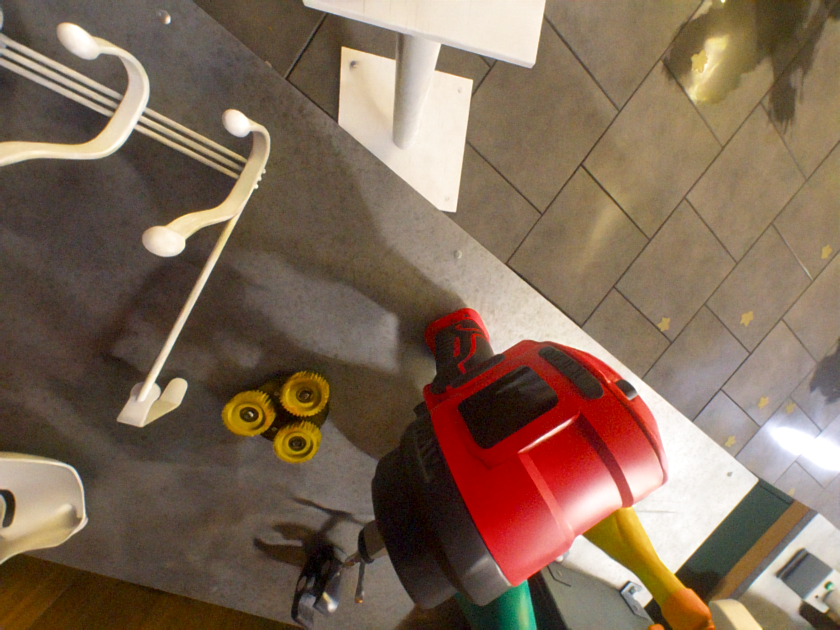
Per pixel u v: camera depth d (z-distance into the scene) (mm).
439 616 400
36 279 228
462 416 118
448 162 1115
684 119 1268
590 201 1276
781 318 1665
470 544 93
